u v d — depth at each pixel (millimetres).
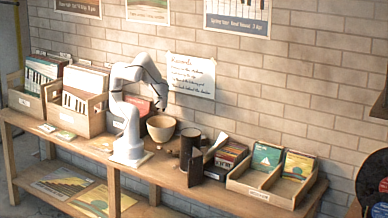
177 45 2491
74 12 3008
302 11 1952
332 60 1893
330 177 1987
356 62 1814
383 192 1533
